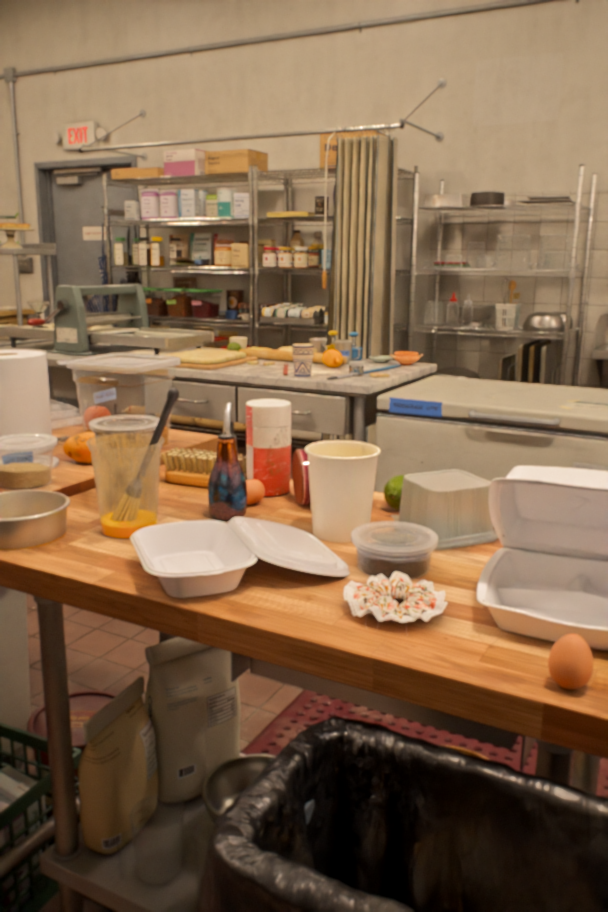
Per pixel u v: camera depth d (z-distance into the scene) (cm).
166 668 148.1
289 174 495.4
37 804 166.6
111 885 132.7
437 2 460.3
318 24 497.3
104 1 569.8
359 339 450.7
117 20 567.9
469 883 82.4
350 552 114.5
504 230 469.2
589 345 459.8
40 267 654.0
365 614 94.3
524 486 96.9
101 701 194.3
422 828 82.4
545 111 444.8
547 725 76.4
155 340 325.8
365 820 85.2
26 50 613.4
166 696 146.7
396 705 105.6
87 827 138.0
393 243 438.9
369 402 288.3
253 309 505.7
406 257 501.6
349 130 434.4
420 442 263.3
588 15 424.7
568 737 75.6
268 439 138.2
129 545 116.4
